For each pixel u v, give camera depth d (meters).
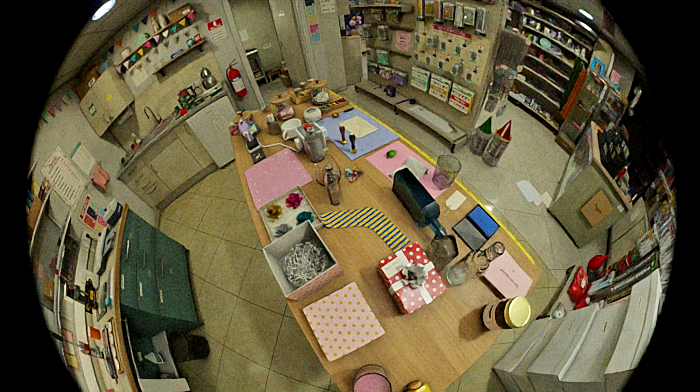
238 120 0.808
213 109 1.602
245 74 1.939
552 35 1.089
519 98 2.463
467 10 0.858
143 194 1.590
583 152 1.072
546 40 1.249
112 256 0.590
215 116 1.672
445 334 0.396
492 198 1.607
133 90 1.018
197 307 1.275
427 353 0.377
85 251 0.492
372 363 0.380
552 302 0.986
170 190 1.869
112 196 1.039
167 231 1.752
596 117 1.053
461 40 1.203
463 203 0.591
